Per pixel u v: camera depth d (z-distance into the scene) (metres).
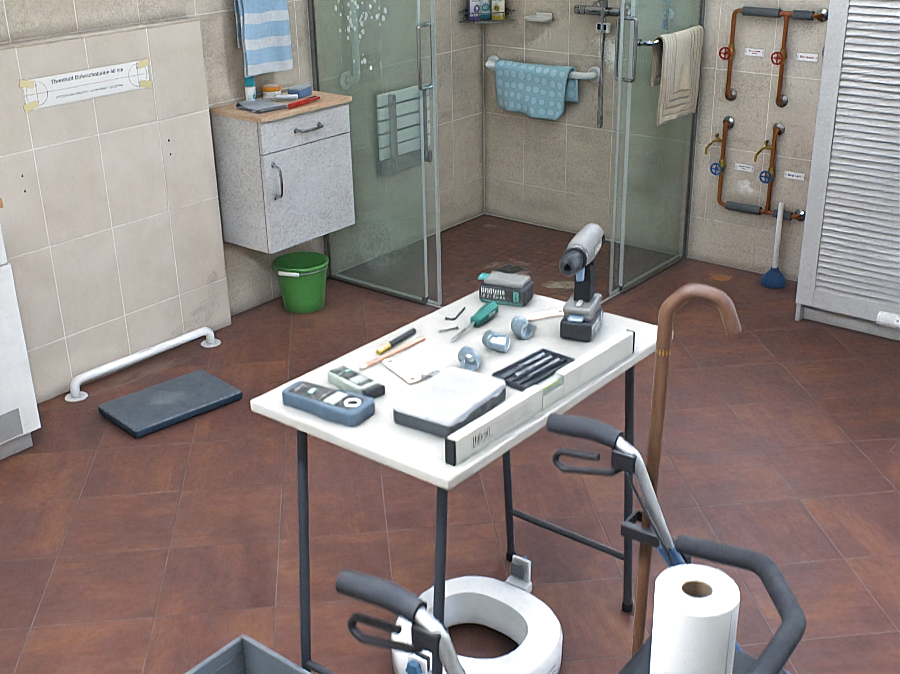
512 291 2.561
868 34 3.912
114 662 2.624
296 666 2.273
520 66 5.306
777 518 3.141
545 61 5.322
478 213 5.829
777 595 1.556
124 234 4.010
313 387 2.134
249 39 4.222
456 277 5.006
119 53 3.817
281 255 4.759
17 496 3.321
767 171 4.691
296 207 4.364
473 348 2.277
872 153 4.037
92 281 3.949
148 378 4.065
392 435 2.014
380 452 1.958
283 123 4.204
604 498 3.254
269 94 4.380
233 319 4.574
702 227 5.078
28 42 3.550
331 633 2.708
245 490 3.330
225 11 4.219
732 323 1.648
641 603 1.904
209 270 4.368
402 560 2.985
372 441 1.994
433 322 2.499
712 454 3.481
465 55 5.431
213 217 4.320
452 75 5.388
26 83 3.570
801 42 4.519
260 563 2.983
